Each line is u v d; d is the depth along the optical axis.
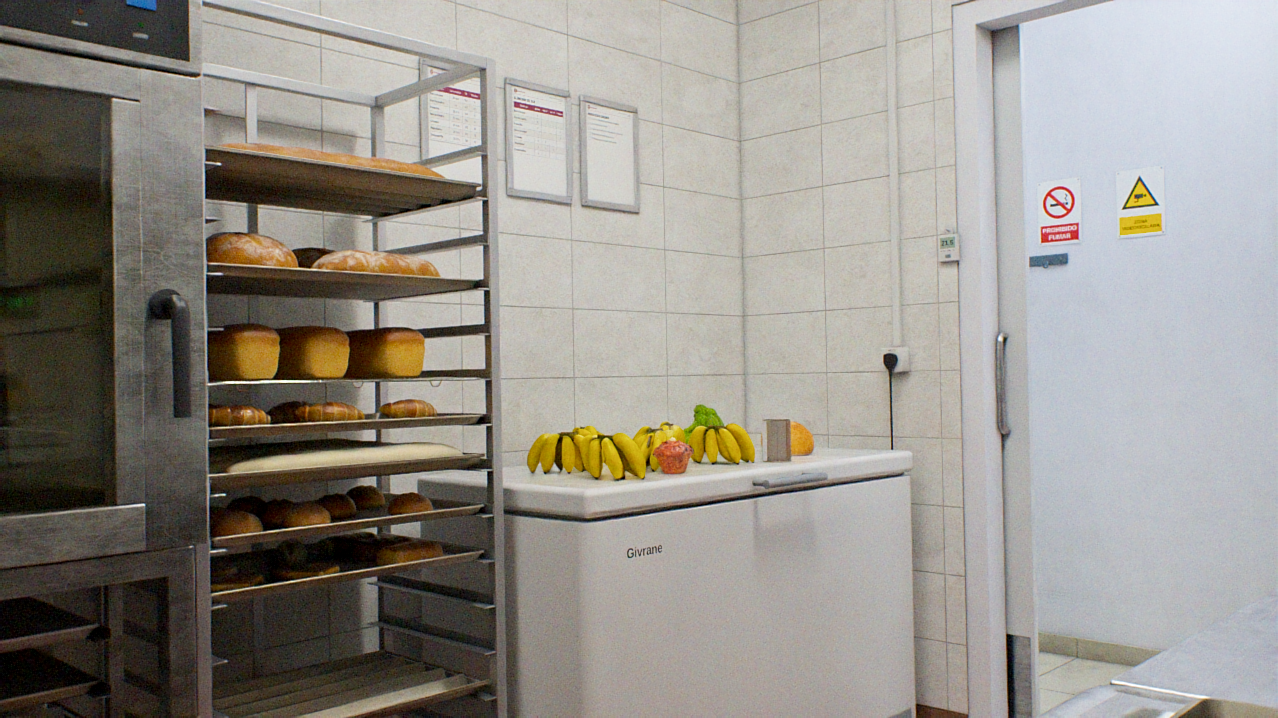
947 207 3.214
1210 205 3.832
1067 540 4.188
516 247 3.033
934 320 3.244
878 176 3.376
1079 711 0.626
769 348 3.670
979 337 3.154
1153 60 3.963
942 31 3.225
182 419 1.573
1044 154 4.246
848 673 2.902
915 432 3.289
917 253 3.283
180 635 1.613
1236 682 0.687
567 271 3.167
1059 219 4.204
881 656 3.019
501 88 3.010
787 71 3.616
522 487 2.381
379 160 2.163
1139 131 3.998
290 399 2.536
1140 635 4.001
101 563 1.537
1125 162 4.033
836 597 2.870
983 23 3.159
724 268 3.679
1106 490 4.085
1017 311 3.204
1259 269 3.725
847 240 3.455
